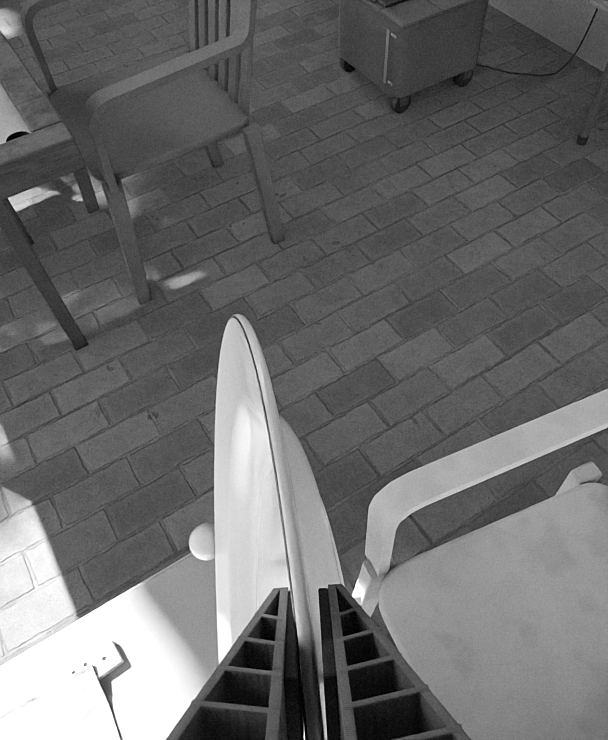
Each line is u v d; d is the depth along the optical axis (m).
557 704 0.818
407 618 0.885
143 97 1.643
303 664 0.101
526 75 2.390
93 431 1.566
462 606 0.892
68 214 2.029
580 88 2.330
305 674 0.100
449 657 0.854
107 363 1.685
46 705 0.550
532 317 1.724
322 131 2.234
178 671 0.565
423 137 2.195
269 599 0.119
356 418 1.562
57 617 1.314
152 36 2.649
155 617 0.592
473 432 1.528
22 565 1.379
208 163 2.154
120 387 1.639
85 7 2.812
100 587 1.346
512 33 2.565
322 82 2.410
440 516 1.410
